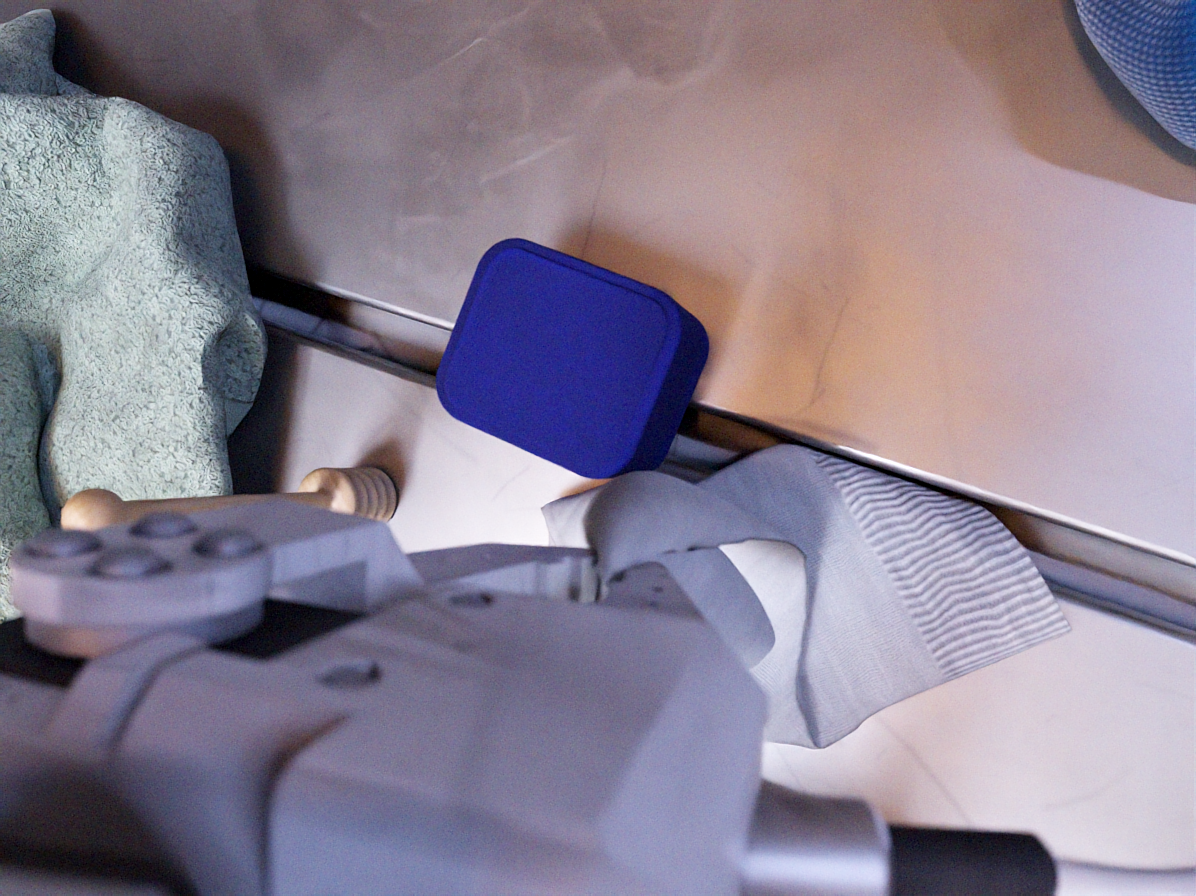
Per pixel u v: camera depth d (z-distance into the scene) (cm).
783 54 23.9
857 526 22.9
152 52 30.5
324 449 28.3
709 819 5.5
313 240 28.4
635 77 25.2
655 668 6.8
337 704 5.7
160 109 30.4
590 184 25.6
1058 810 21.8
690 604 11.4
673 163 24.8
